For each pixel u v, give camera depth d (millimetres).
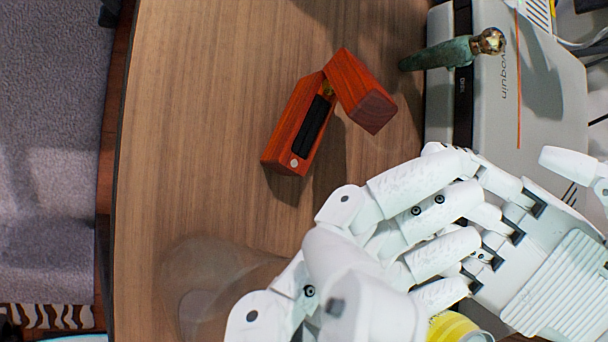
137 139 212
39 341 564
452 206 126
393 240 130
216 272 238
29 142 729
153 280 217
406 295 63
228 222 242
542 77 329
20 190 719
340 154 287
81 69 785
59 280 761
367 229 119
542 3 404
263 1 253
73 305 781
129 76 209
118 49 833
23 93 718
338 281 65
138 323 212
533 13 388
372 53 303
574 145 372
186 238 228
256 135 252
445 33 307
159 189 219
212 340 236
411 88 326
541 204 190
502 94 287
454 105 300
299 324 102
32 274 729
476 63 279
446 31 307
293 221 267
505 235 203
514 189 192
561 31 510
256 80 251
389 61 313
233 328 97
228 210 242
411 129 326
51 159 756
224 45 239
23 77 716
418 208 127
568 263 181
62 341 562
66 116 771
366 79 192
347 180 291
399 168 117
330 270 69
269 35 255
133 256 211
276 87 259
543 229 188
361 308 55
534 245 191
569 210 185
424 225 127
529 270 193
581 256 178
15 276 708
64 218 771
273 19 257
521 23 310
